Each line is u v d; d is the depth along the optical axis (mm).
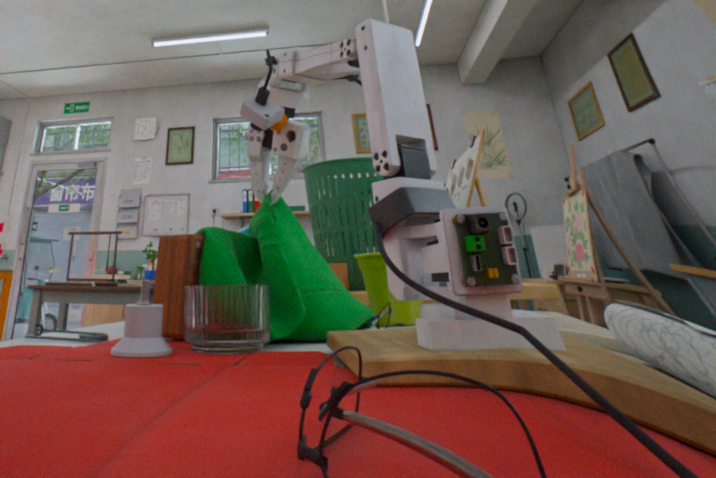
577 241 3104
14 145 6067
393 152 394
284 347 431
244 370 304
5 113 6304
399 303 584
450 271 293
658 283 3738
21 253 5422
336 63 491
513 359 252
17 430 202
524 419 212
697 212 3253
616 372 255
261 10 4384
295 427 186
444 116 5271
